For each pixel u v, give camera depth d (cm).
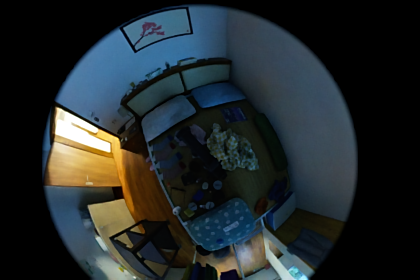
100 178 92.2
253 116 91.5
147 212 138.9
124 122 104.7
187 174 78.5
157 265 79.4
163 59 43.2
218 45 32.8
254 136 88.7
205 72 72.9
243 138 83.7
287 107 46.2
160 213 137.0
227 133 80.3
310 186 40.0
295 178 71.9
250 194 82.2
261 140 87.4
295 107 34.9
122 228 88.6
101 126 67.9
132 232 70.4
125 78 38.7
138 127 100.9
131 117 97.9
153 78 57.3
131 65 26.4
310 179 40.5
